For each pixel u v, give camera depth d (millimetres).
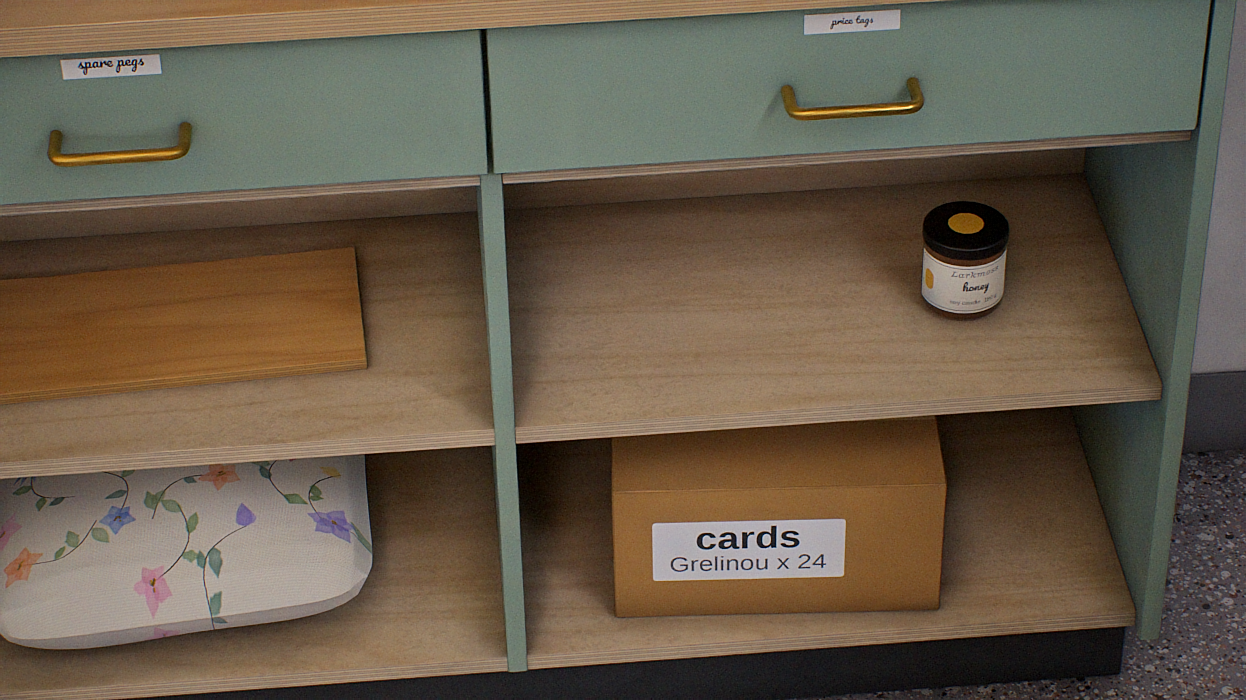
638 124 2321
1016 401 2546
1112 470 2769
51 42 2210
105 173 2306
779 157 2375
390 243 2737
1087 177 2795
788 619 2707
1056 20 2296
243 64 2258
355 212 2766
